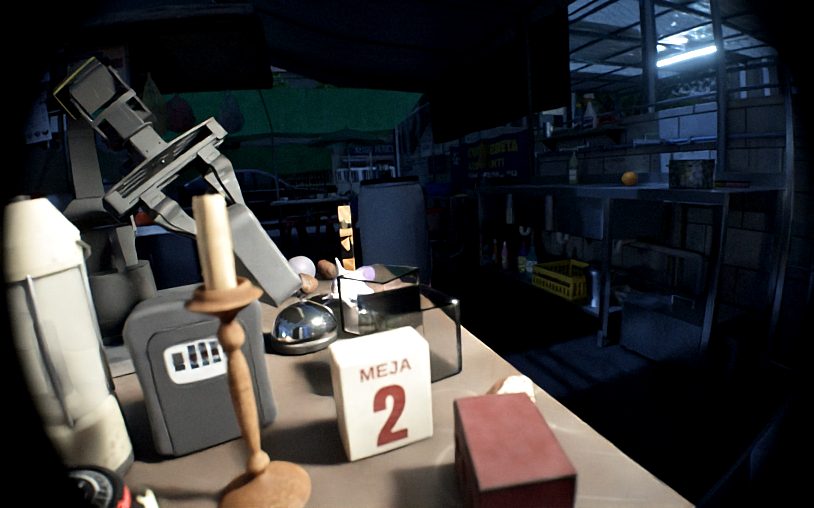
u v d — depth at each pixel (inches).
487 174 166.03
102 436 8.23
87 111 12.78
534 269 97.21
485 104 158.01
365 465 9.53
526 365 69.92
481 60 156.75
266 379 11.00
